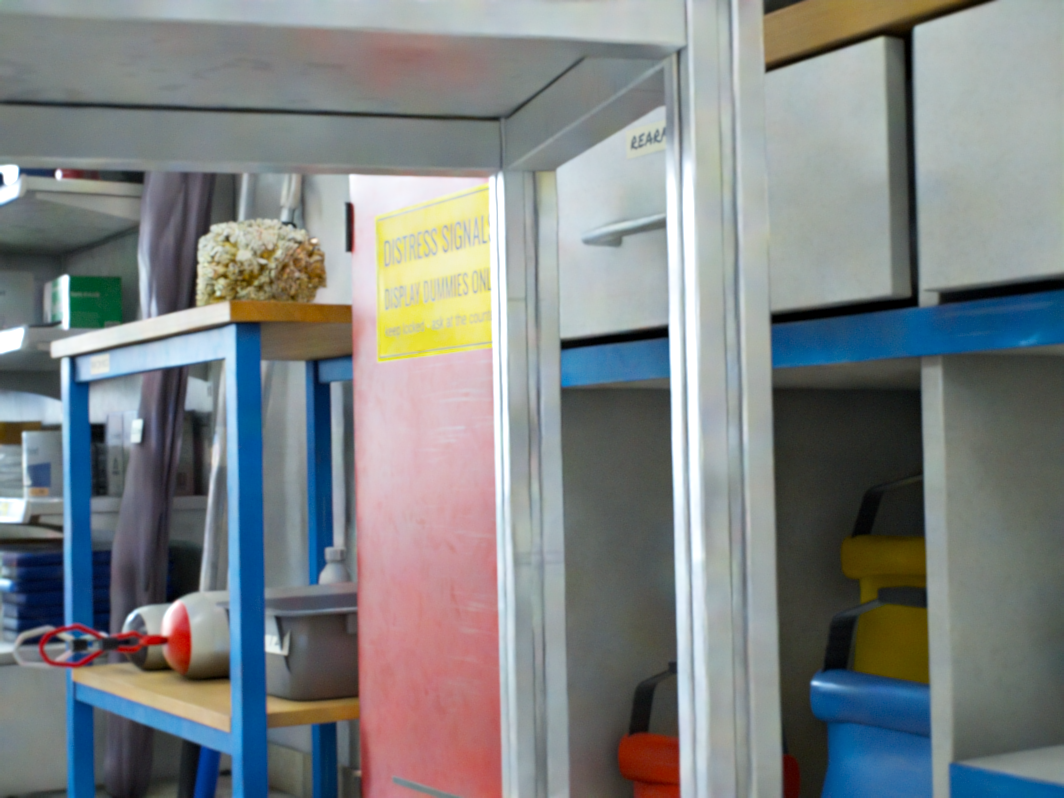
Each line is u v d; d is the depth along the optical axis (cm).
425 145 121.2
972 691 106.8
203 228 319.8
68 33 81.2
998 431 108.9
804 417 163.4
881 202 108.2
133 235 376.3
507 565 122.6
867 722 127.3
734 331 86.8
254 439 212.0
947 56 103.3
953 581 106.3
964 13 102.1
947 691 106.0
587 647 149.6
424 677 190.1
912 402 170.8
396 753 195.9
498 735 176.4
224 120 117.5
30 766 313.7
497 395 124.8
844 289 111.1
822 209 112.9
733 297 86.8
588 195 136.6
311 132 119.1
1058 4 96.1
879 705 125.8
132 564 312.8
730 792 85.1
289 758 314.2
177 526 332.1
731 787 85.1
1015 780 100.8
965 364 107.6
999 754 107.8
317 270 236.0
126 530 313.9
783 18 116.1
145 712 241.3
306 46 100.5
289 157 118.6
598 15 84.9
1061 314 97.8
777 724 85.9
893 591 124.6
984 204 100.8
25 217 354.6
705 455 85.4
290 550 316.2
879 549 156.9
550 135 111.2
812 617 163.0
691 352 86.3
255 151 118.0
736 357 86.7
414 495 192.1
